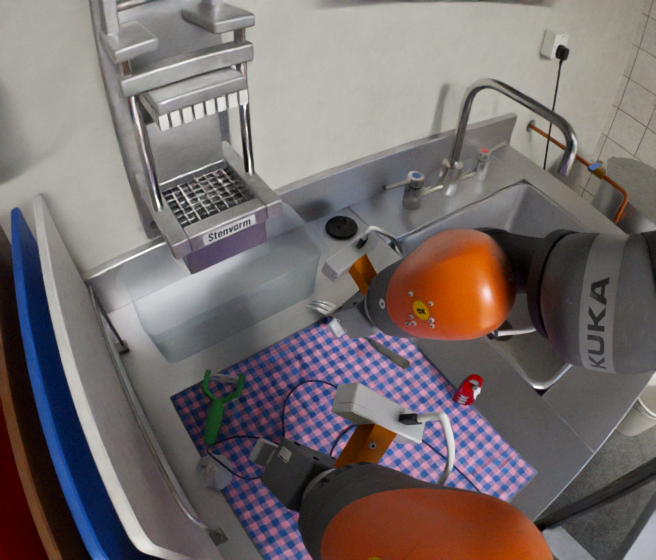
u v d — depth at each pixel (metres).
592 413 0.631
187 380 0.645
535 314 0.424
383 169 0.912
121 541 0.265
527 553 0.180
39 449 0.287
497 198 0.999
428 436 0.607
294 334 0.712
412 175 0.883
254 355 0.682
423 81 0.826
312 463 0.346
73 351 0.325
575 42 1.036
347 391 0.346
